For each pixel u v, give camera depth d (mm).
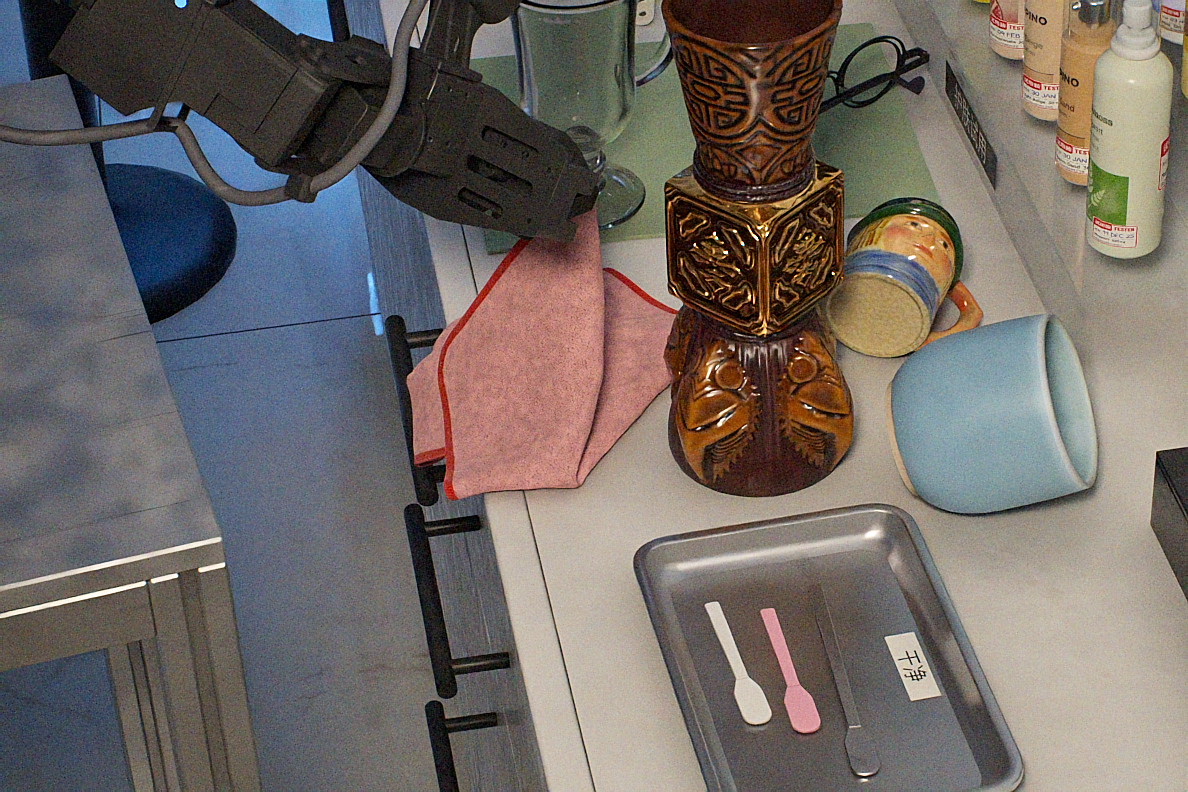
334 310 3125
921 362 1463
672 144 1764
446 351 1577
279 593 2768
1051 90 1687
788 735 1367
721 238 1439
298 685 2668
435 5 1383
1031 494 1457
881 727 1371
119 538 1493
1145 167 1558
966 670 1383
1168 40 1682
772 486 1502
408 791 2562
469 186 1407
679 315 1522
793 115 1397
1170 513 1452
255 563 2802
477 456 1525
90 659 2694
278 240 3229
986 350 1448
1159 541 1476
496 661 1758
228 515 2858
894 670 1401
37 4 2997
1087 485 1462
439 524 1856
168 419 1570
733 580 1453
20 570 1473
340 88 1367
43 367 1607
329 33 3580
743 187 1419
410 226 2210
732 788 1338
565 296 1516
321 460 2925
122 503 1515
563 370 1516
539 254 1524
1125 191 1565
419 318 2247
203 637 1532
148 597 1500
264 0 3646
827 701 1385
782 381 1481
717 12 1428
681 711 1358
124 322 1640
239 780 1584
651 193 1722
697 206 1437
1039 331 1446
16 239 1706
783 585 1450
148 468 1537
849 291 1570
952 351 1457
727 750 1359
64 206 1733
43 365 1609
